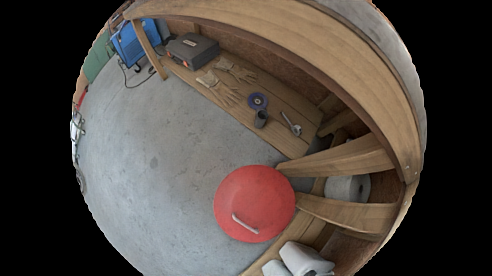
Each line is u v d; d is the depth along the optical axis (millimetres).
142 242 470
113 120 807
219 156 826
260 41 135
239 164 821
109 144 719
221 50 902
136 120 843
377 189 506
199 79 742
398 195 260
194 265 495
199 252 557
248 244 624
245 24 114
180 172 757
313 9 62
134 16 205
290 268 285
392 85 54
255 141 888
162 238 547
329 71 101
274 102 758
